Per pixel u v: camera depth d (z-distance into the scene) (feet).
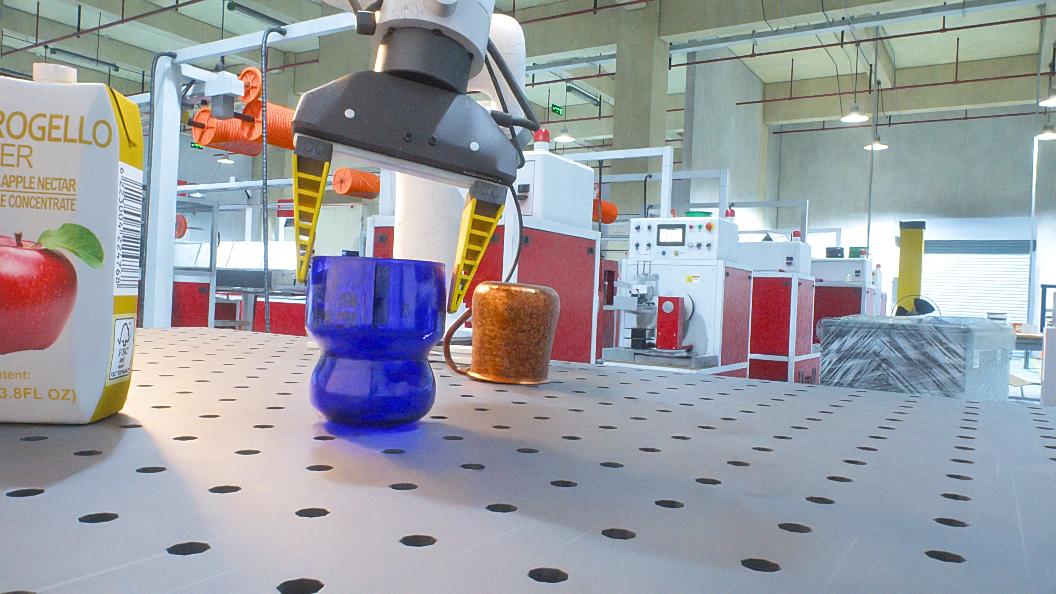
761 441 1.540
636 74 43.825
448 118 1.539
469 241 1.586
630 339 17.111
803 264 21.442
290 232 60.604
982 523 1.002
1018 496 1.164
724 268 16.086
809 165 66.337
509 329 2.321
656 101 43.933
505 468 1.196
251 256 26.231
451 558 0.779
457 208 3.236
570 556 0.801
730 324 16.605
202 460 1.157
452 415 1.691
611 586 0.722
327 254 25.075
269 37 11.523
